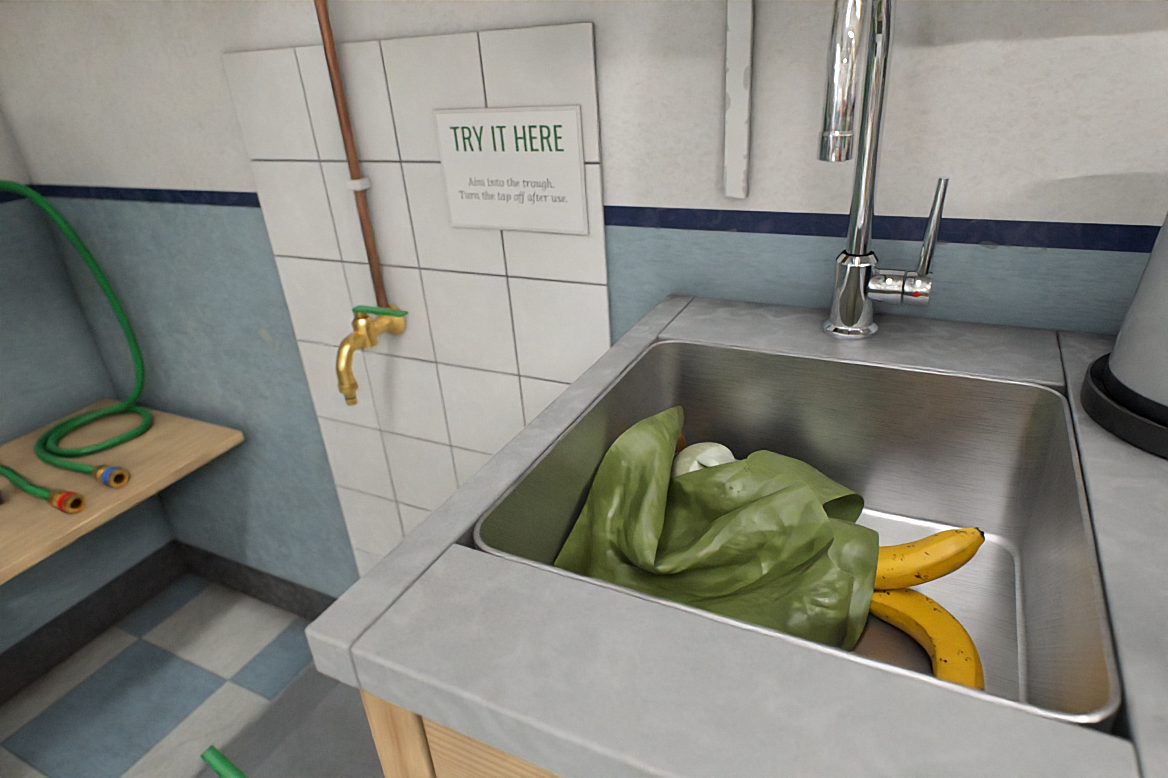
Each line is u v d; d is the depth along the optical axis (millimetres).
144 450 1374
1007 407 632
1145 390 515
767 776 314
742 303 834
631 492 675
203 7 1026
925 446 680
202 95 1101
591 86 809
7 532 1161
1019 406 627
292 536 1541
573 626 402
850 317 717
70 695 1519
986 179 681
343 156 1016
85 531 1175
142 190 1267
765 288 826
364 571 1456
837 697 348
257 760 1284
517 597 426
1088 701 378
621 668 373
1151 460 502
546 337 990
